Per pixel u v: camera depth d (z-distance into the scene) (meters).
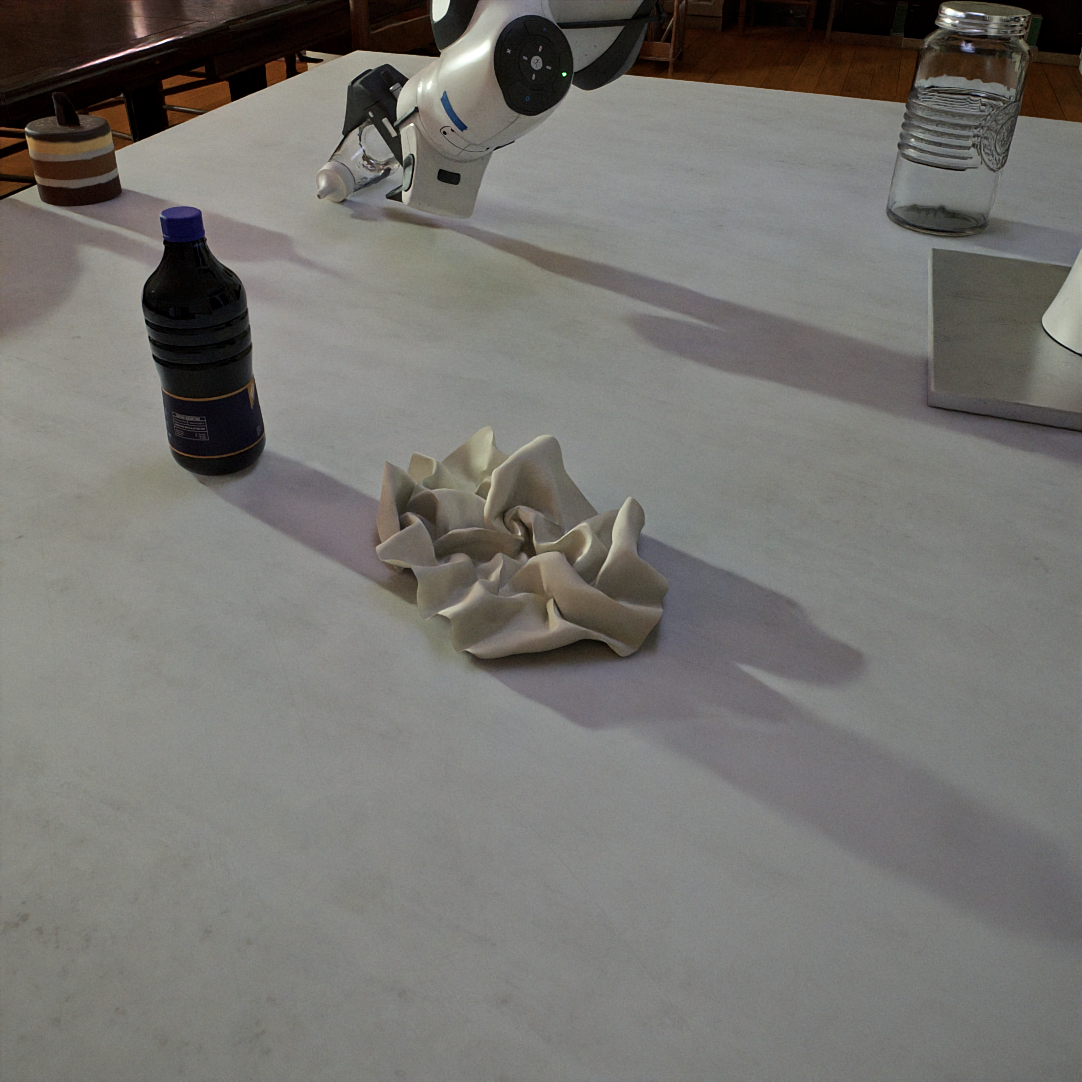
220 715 0.505
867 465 0.715
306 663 0.537
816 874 0.440
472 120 0.841
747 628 0.570
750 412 0.772
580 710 0.515
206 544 0.619
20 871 0.429
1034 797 0.477
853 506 0.672
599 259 1.019
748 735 0.505
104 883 0.425
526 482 0.627
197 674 0.528
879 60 5.601
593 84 0.914
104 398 0.762
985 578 0.613
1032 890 0.435
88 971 0.393
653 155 1.326
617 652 0.545
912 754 0.497
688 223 1.114
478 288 0.950
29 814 0.453
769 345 0.869
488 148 0.909
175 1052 0.369
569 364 0.828
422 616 0.560
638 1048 0.376
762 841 0.453
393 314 0.898
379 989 0.392
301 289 0.938
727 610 0.582
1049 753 0.500
